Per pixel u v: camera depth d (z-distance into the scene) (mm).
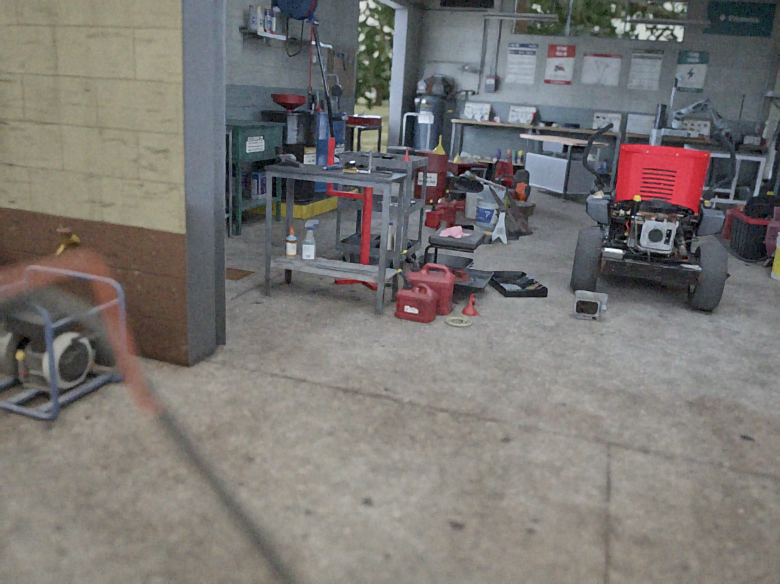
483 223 6545
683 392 2988
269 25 6335
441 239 4024
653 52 10448
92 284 2963
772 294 4782
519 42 11062
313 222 3986
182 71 2542
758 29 9900
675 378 3141
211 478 789
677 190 4414
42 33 2708
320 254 5042
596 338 3618
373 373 2976
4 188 2988
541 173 9060
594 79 10832
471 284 4110
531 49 11025
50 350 2267
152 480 2066
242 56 6202
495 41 11180
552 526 1974
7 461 2104
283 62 6986
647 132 10668
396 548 1835
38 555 1701
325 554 1791
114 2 2563
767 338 3804
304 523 1914
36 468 2080
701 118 10475
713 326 3957
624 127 10879
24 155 2902
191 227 2754
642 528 1989
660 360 3357
